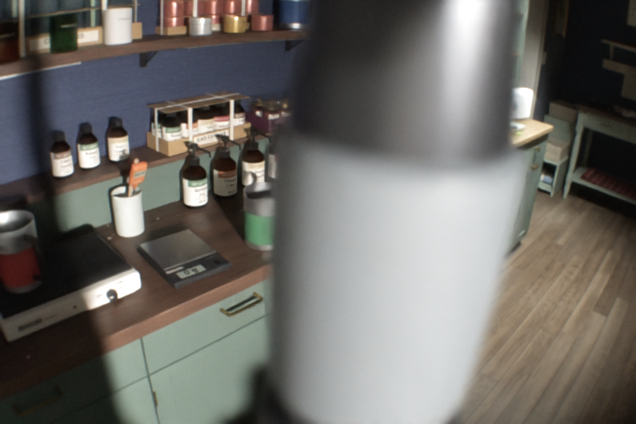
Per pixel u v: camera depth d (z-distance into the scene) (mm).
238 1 1501
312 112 78
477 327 91
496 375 2163
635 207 4221
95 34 1181
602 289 2864
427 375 89
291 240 87
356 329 84
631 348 2312
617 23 3956
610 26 4018
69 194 1231
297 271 88
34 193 1153
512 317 2585
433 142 72
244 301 1285
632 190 3999
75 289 959
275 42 1790
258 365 1437
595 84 4325
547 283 2916
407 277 79
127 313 999
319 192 78
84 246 1118
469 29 65
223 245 1293
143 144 1530
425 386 90
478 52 67
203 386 1284
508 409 1960
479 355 2295
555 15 3939
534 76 3936
